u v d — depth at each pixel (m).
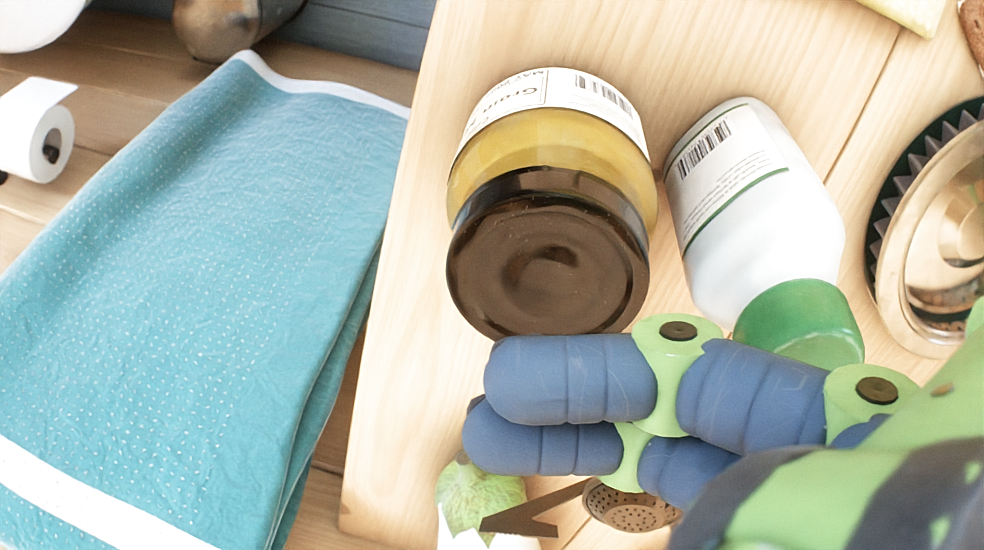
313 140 0.671
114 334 0.403
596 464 0.098
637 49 0.199
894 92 0.189
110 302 0.426
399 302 0.282
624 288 0.161
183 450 0.355
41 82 0.587
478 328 0.173
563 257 0.156
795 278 0.135
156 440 0.354
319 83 0.783
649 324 0.092
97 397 0.358
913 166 0.199
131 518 0.306
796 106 0.202
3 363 0.344
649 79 0.205
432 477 0.370
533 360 0.087
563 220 0.150
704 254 0.165
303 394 0.418
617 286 0.160
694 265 0.169
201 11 0.826
